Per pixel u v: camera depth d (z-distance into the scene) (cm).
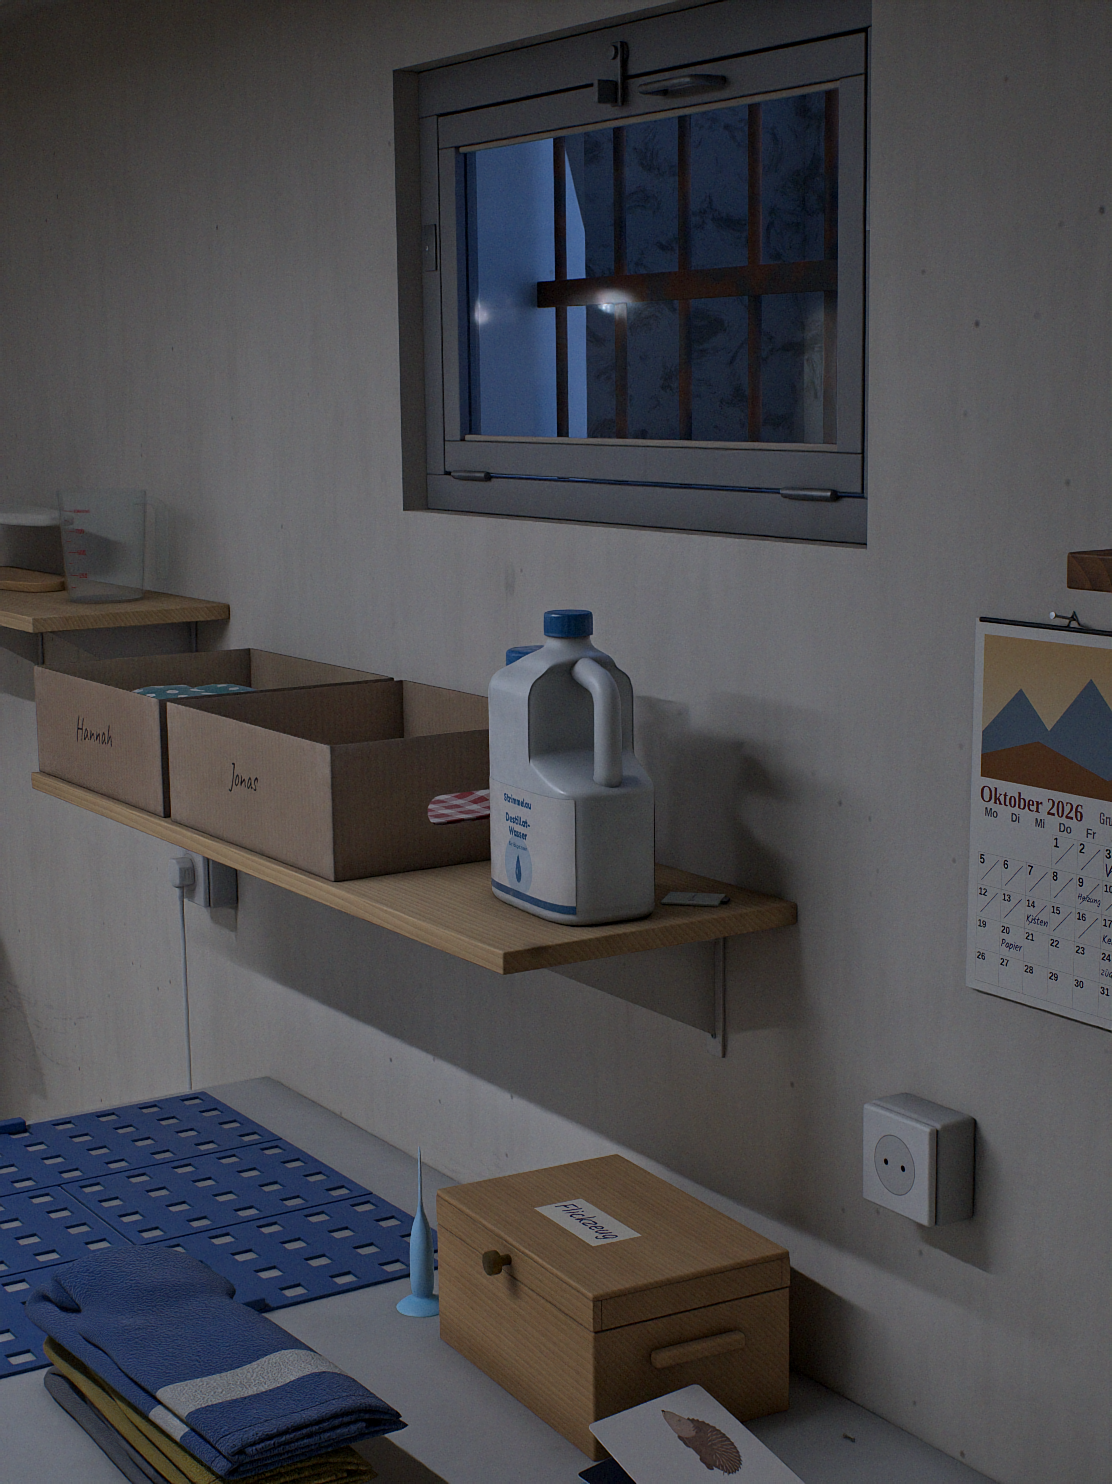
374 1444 199.6
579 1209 213.1
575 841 197.1
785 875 208.0
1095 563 135.6
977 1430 193.3
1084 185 169.7
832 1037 204.6
